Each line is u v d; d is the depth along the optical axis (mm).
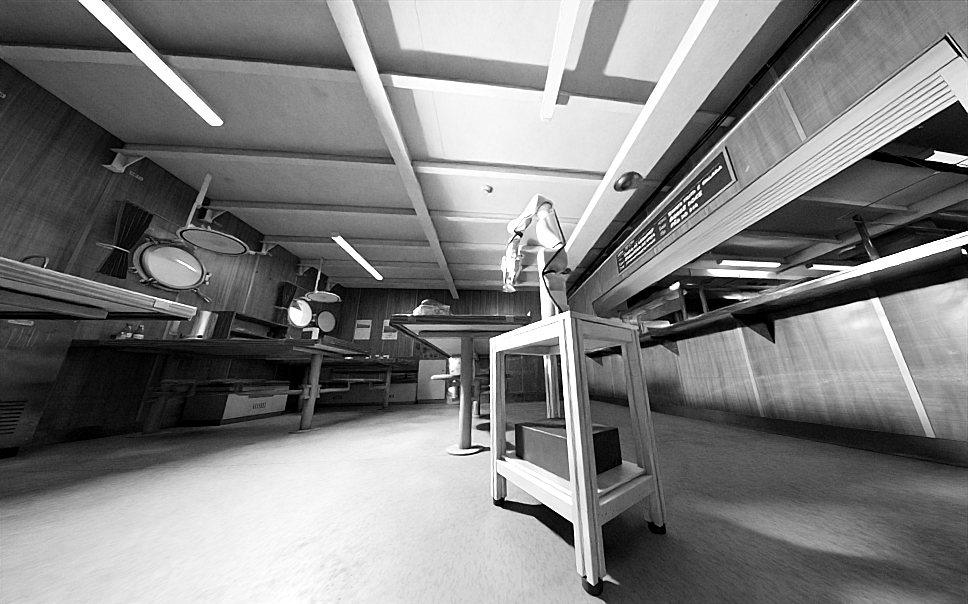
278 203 2394
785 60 1316
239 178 2100
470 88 1408
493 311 4827
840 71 1103
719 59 1151
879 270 842
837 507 609
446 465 1024
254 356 1912
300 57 1326
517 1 1154
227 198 2320
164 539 536
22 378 1166
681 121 1442
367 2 1138
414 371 4355
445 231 2971
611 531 554
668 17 1217
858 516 566
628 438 1399
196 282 2174
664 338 2132
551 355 939
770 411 1410
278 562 470
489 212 2656
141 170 1823
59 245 1449
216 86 1433
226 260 2476
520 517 622
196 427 2024
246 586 411
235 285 2571
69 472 949
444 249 3148
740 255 3727
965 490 651
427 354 4440
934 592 358
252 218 2618
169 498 737
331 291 4199
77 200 1516
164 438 1599
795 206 2653
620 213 2724
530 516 626
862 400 1048
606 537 533
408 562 470
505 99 1577
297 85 1454
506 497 732
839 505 617
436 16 1195
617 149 1950
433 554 492
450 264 3750
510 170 2082
